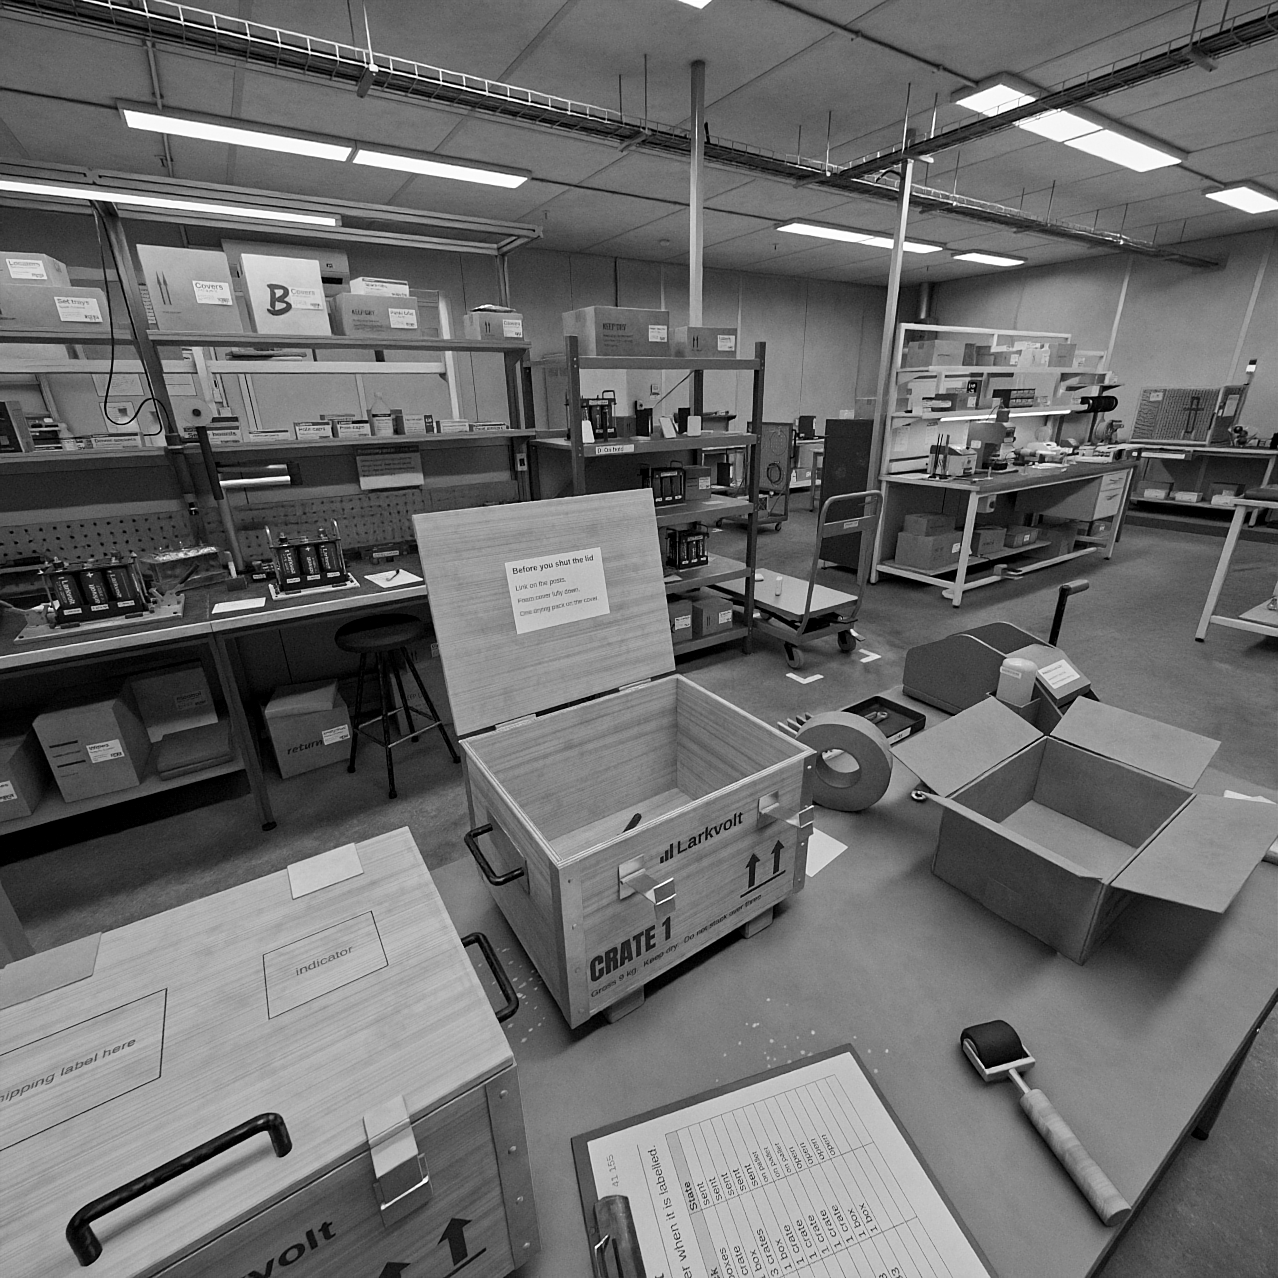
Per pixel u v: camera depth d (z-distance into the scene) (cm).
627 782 102.1
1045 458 536.8
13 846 223.5
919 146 343.9
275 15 267.3
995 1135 62.0
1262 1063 144.9
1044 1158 60.0
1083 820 105.0
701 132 321.5
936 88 343.3
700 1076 67.8
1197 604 445.8
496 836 77.6
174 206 192.0
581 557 91.6
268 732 261.0
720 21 277.5
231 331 217.7
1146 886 73.1
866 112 371.5
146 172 447.3
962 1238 54.2
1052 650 131.5
